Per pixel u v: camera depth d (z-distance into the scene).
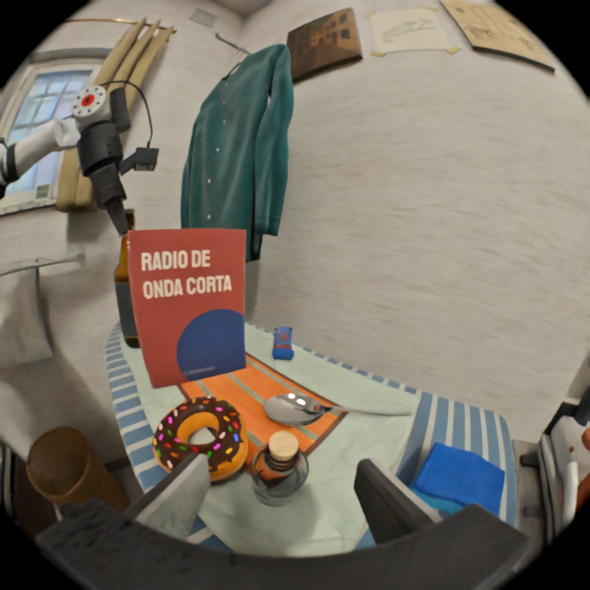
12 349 0.187
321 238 0.447
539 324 0.171
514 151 0.142
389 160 0.313
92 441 0.470
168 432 0.137
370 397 0.259
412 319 0.345
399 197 0.320
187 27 0.280
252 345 0.398
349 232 0.401
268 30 0.367
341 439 0.189
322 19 0.225
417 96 0.226
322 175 0.413
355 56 0.249
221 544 0.069
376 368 0.406
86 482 0.230
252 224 0.405
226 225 0.414
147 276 0.200
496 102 0.119
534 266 0.171
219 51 0.492
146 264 0.196
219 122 0.418
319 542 0.078
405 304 0.350
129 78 0.259
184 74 0.459
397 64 0.213
